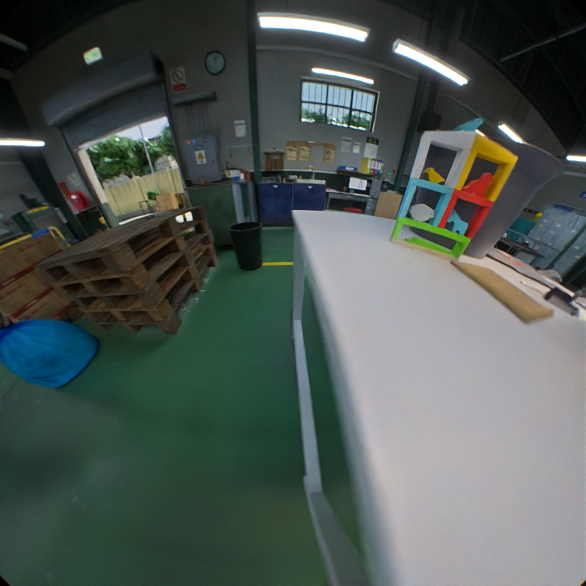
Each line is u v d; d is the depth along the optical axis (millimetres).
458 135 102
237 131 1977
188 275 1146
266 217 2704
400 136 2048
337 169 2492
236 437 513
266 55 1145
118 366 663
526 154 86
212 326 980
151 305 729
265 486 381
